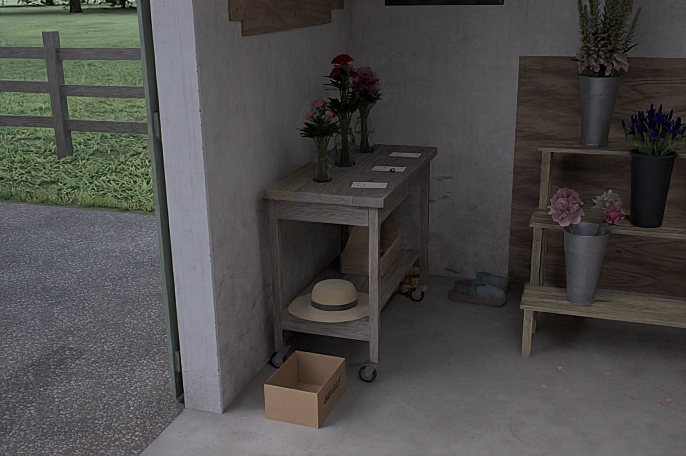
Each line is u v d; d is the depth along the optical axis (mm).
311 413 2890
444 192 4249
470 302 3999
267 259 3329
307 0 3488
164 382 3259
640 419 2927
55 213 5738
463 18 3946
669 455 2703
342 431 2881
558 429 2871
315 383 3208
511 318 3823
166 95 2677
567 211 3163
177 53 2616
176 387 3080
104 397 3148
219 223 2873
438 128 4155
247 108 3019
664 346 3505
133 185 6410
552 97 3911
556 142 3738
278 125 3323
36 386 3243
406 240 4405
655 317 3213
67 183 6473
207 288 2858
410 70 4113
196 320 2917
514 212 4148
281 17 3227
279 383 3066
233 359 3086
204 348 2943
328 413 2992
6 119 7669
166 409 3051
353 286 3270
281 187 3109
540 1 3804
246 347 3196
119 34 27328
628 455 2707
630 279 4052
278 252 3177
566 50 3831
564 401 3061
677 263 3950
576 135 3928
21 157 7545
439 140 4173
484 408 3020
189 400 3042
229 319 3021
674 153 3348
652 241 3959
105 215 5666
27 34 28228
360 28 4134
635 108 3800
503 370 3313
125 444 2821
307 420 2906
